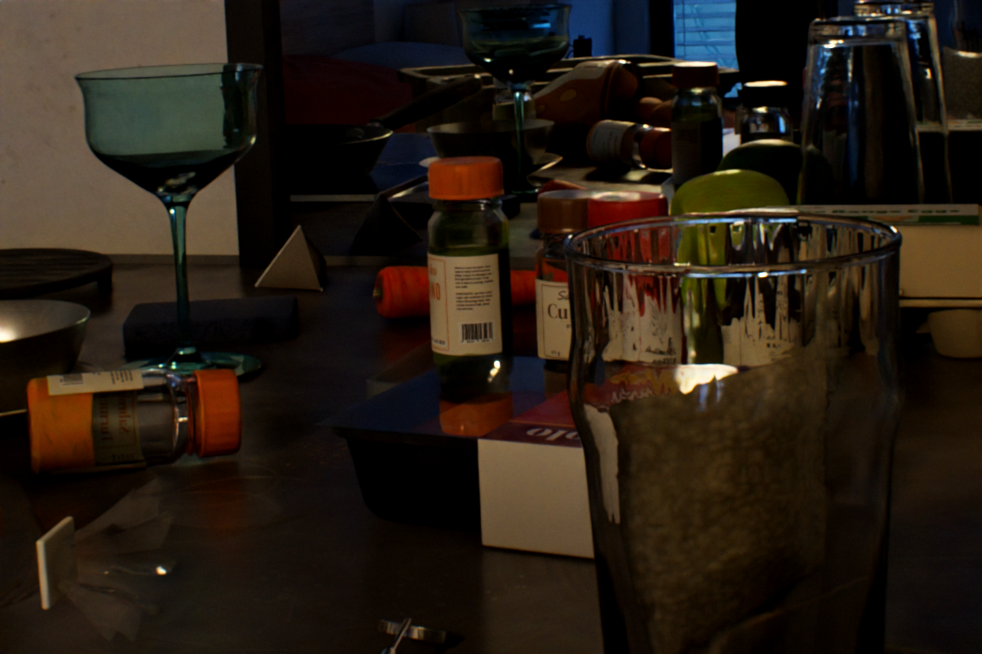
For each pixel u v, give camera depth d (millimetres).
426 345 1103
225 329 1134
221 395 862
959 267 994
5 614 686
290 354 1095
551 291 987
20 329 1016
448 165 997
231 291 1301
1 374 917
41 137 1459
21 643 657
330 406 969
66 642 656
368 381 1020
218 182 1420
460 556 727
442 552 733
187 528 778
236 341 1137
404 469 755
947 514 751
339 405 971
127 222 1446
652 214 911
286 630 658
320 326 1170
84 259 1354
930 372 984
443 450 744
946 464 819
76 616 681
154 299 1285
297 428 929
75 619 678
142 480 850
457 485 746
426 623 658
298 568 722
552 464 717
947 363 1002
